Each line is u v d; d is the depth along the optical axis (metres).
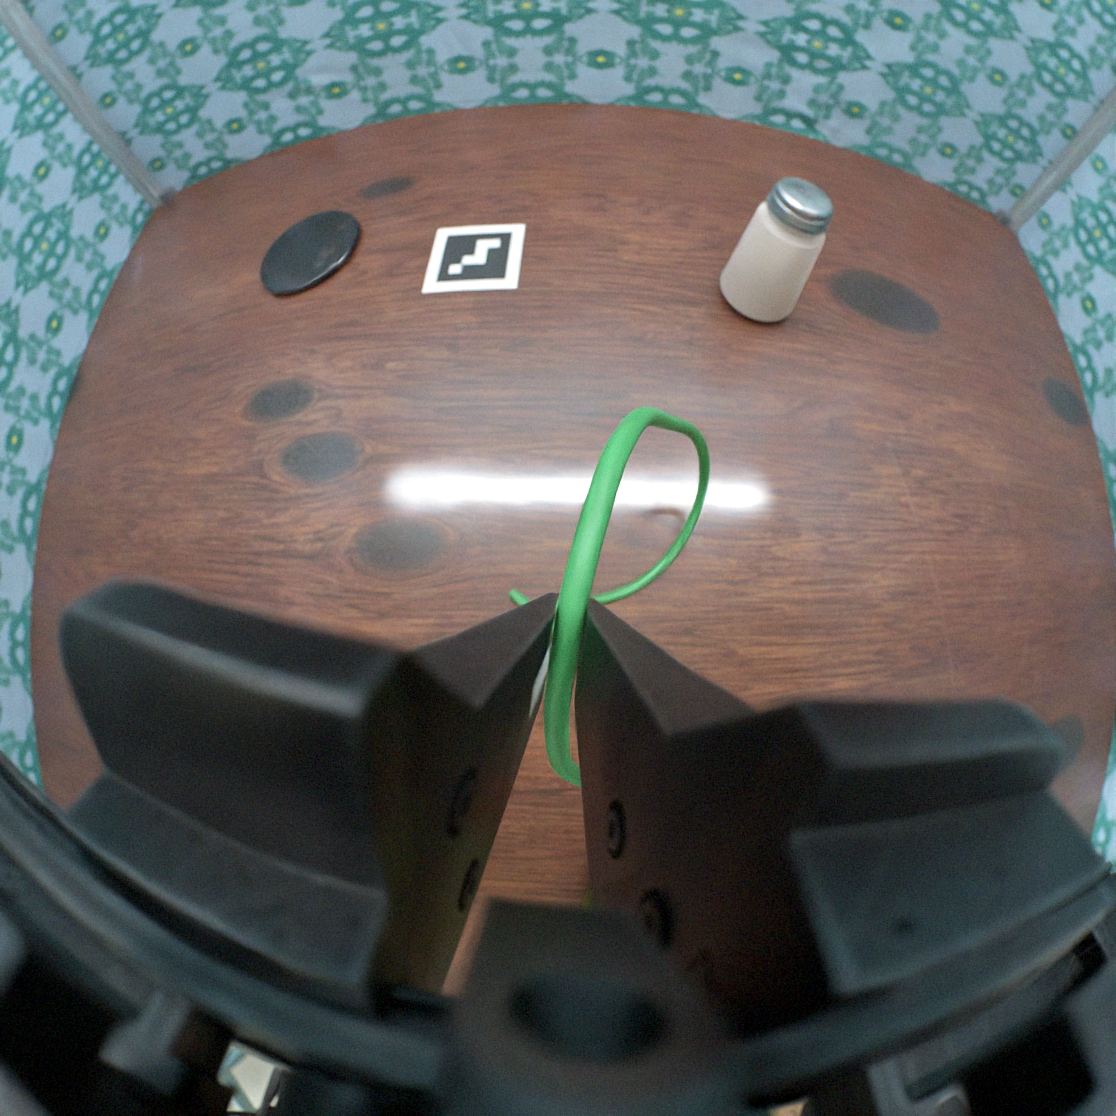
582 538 0.091
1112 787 0.226
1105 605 0.271
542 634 0.076
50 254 0.220
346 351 0.306
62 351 0.288
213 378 0.306
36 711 0.261
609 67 0.304
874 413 0.297
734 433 0.294
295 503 0.289
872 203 0.335
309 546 0.285
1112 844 0.194
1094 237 0.212
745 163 0.338
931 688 0.267
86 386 0.314
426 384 0.300
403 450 0.294
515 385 0.299
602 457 0.099
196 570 0.283
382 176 0.338
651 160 0.336
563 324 0.306
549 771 0.264
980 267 0.328
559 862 0.255
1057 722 0.257
